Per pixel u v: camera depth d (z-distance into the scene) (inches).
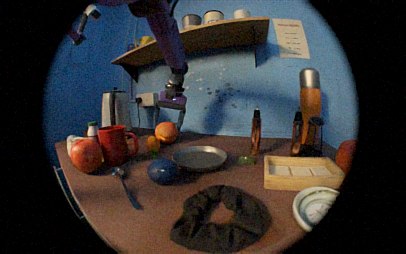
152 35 27.07
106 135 9.35
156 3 5.18
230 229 3.81
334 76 13.09
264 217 4.54
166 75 26.23
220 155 12.35
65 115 30.09
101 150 9.78
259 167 10.02
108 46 36.58
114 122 16.17
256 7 17.03
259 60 18.69
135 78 29.27
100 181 7.09
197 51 22.88
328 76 13.71
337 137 13.72
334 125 13.99
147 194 6.77
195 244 3.24
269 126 19.23
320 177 5.00
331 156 8.75
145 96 27.07
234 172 9.65
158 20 7.38
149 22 7.44
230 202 5.63
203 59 22.59
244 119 20.83
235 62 20.36
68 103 31.14
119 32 33.30
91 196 5.18
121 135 10.41
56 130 26.19
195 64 23.33
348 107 12.21
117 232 3.36
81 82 35.74
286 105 17.75
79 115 36.10
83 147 7.23
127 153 11.08
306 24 13.68
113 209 4.79
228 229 3.85
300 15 13.73
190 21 17.39
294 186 5.95
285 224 3.69
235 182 8.21
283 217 4.18
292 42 15.65
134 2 4.83
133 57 22.84
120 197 5.97
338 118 13.50
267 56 18.04
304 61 15.43
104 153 9.53
